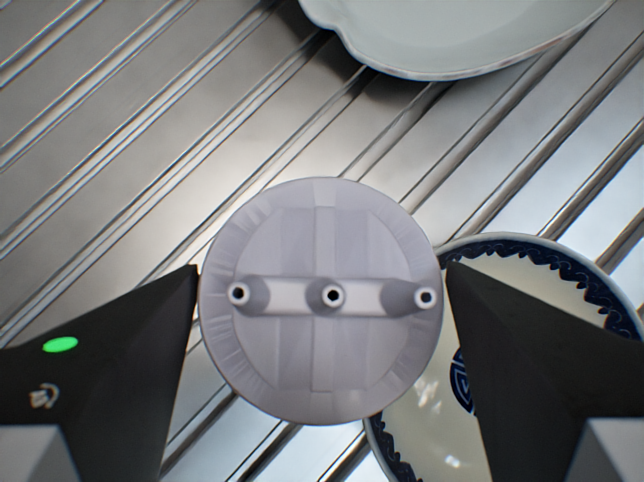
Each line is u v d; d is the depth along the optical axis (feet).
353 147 0.930
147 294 0.315
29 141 0.922
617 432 0.177
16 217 0.871
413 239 0.385
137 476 0.255
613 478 0.167
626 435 0.176
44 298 0.895
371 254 0.374
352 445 0.899
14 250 0.864
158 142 0.906
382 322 0.367
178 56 0.929
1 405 0.200
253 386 0.363
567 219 0.966
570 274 0.844
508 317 0.275
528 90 0.973
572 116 1.011
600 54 0.989
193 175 0.902
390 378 0.370
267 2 0.972
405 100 0.949
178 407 0.849
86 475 0.201
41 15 0.921
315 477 0.850
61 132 0.896
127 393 0.243
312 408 0.364
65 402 0.201
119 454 0.233
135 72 0.919
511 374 0.254
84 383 0.211
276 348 0.361
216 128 0.926
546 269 0.855
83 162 0.894
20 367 0.225
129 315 0.282
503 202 0.950
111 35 0.925
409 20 0.949
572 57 0.984
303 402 0.364
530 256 0.845
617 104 0.978
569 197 0.947
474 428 0.849
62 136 0.895
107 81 0.913
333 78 0.945
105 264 0.871
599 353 0.234
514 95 1.008
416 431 0.837
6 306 0.851
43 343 0.248
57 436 0.181
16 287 0.856
